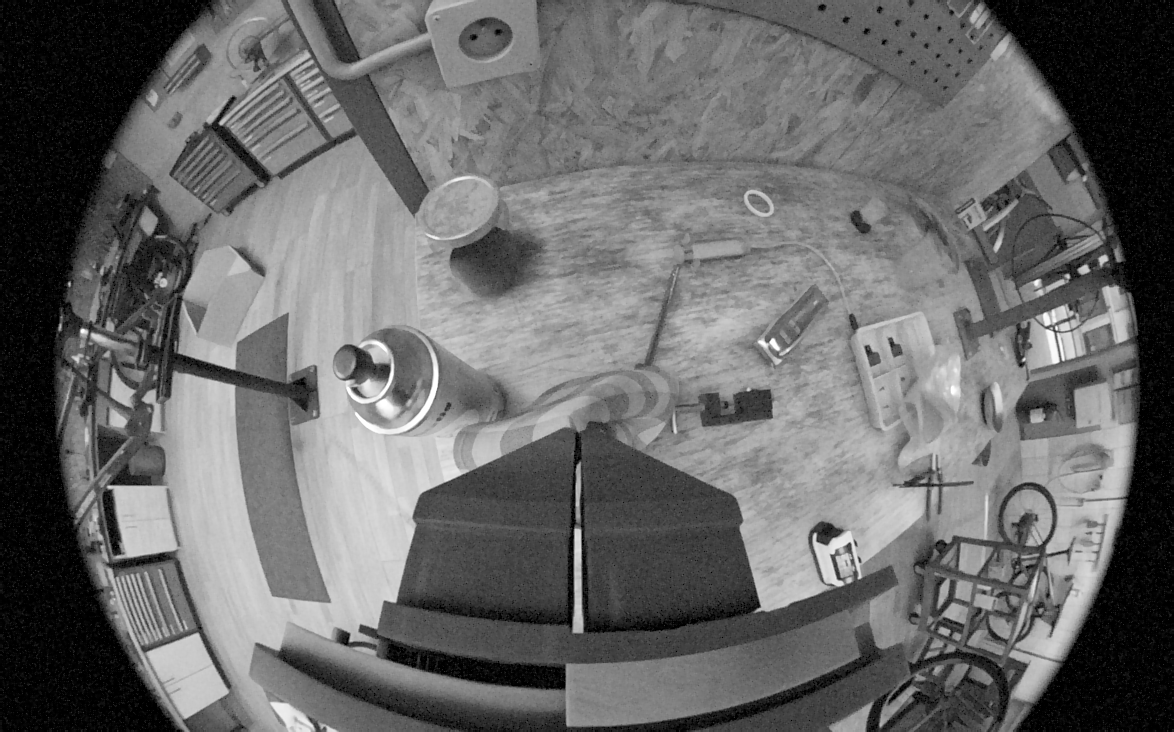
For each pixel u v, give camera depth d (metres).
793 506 0.313
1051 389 0.929
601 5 0.151
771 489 0.315
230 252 1.175
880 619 1.093
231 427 1.092
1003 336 0.400
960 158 0.291
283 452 1.103
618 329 0.335
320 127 1.187
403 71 0.164
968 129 0.201
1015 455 1.326
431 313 0.329
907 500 0.319
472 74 0.165
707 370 0.333
